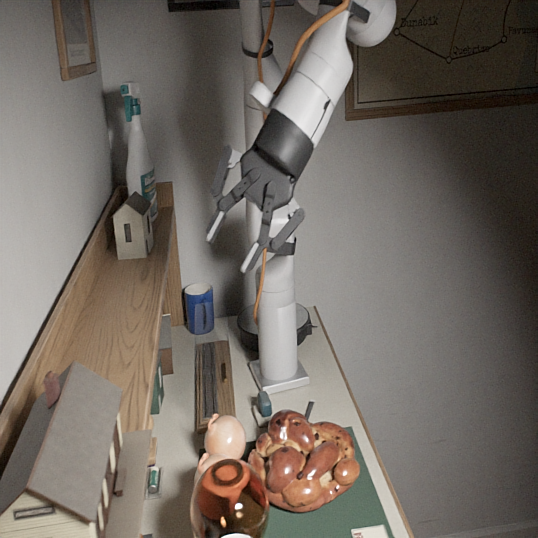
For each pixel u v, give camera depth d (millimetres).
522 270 1794
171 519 979
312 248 1686
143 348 845
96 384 613
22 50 835
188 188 1594
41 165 889
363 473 1043
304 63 753
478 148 1674
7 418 610
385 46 1560
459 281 1776
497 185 1711
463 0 1555
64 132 1049
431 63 1588
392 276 1742
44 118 924
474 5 1563
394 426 1880
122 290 1042
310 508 952
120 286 1059
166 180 1580
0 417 612
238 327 1487
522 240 1768
